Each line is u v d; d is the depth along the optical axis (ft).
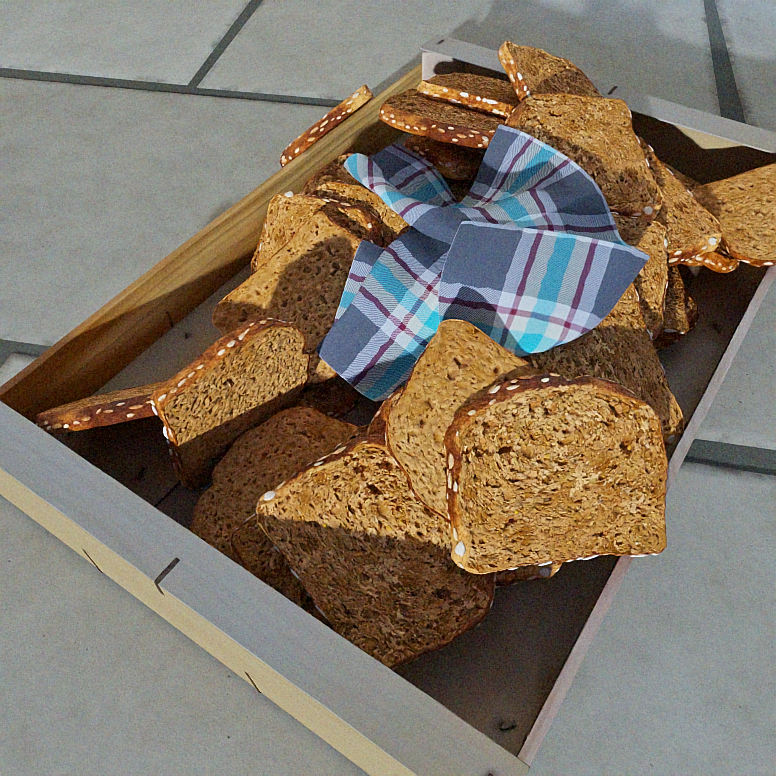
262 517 1.342
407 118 1.954
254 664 1.202
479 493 1.292
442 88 2.100
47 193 2.388
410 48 3.004
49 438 1.425
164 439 1.723
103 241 2.228
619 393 1.363
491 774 1.038
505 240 1.526
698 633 1.434
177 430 1.414
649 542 1.303
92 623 1.463
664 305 1.672
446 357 1.393
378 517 1.353
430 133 1.949
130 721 1.343
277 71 2.893
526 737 1.243
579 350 1.497
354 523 1.349
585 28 3.100
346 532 1.343
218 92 2.806
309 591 1.311
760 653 1.408
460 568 1.334
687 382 1.816
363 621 1.305
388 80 2.837
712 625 1.444
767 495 1.631
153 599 1.366
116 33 3.118
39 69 2.930
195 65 2.930
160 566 1.249
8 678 1.395
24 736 1.329
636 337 1.560
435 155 2.128
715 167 2.233
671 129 2.234
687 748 1.303
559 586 1.478
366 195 1.816
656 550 1.296
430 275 1.671
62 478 1.365
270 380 1.548
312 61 2.943
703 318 1.958
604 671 1.390
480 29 3.106
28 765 1.298
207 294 2.026
